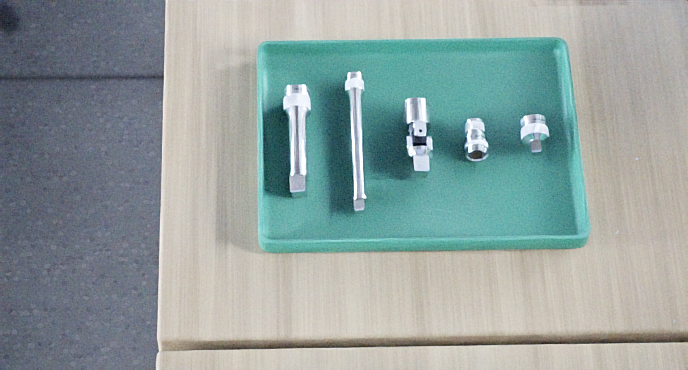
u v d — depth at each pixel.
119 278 1.881
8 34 2.052
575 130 1.023
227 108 1.045
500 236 0.984
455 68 1.061
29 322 1.851
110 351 1.835
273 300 0.976
